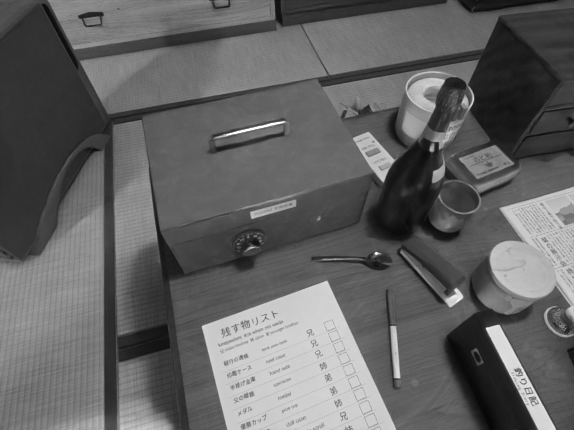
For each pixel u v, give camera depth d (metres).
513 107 0.730
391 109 0.869
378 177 0.727
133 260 1.091
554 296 0.611
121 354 0.941
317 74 1.597
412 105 0.724
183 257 0.583
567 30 0.693
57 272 1.067
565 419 0.509
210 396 0.523
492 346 0.461
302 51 1.692
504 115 0.758
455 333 0.547
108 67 1.616
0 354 0.938
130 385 0.900
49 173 1.122
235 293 0.610
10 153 0.974
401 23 1.835
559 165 0.774
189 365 0.546
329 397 0.523
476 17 1.875
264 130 0.621
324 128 0.625
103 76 1.580
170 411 0.870
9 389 0.892
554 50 0.655
